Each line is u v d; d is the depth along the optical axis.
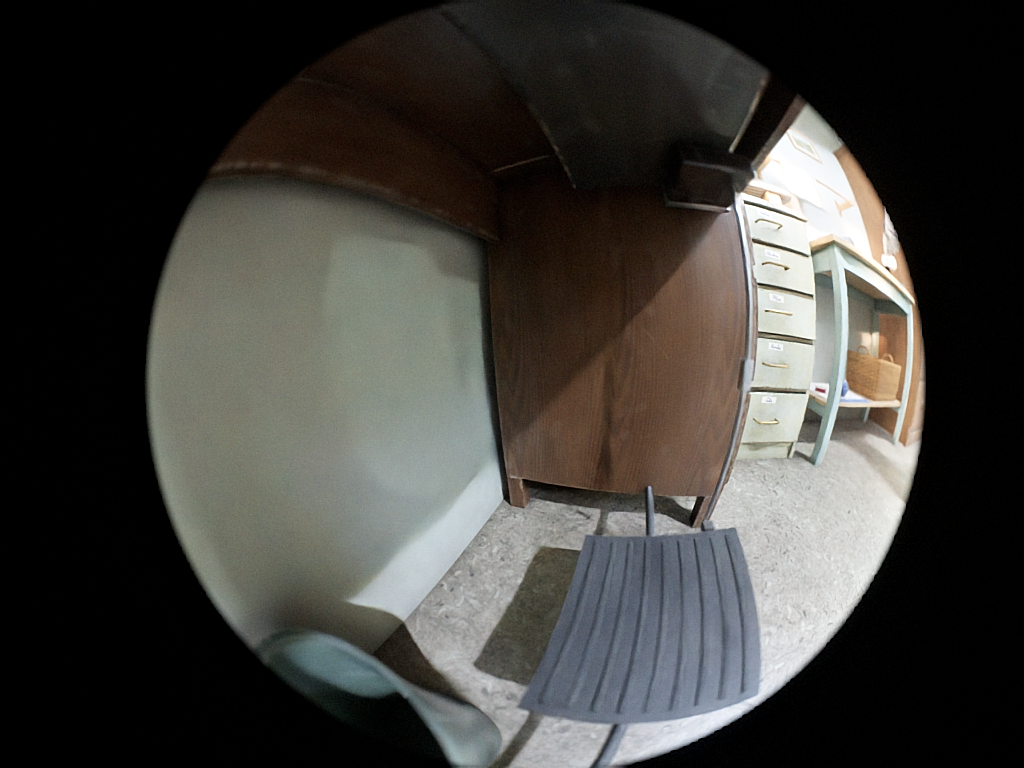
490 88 0.120
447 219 0.272
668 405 0.370
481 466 0.488
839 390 0.320
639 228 0.314
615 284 0.355
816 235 0.423
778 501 0.361
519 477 0.522
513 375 0.461
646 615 0.161
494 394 0.535
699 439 0.361
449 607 0.274
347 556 0.179
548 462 0.483
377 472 0.249
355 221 0.185
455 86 0.106
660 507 0.493
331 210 0.150
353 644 0.117
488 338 0.500
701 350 0.328
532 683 0.101
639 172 0.227
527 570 0.368
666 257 0.312
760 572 0.213
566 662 0.125
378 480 0.249
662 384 0.366
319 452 0.176
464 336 0.421
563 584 0.331
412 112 0.130
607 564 0.254
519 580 0.344
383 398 0.264
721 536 0.225
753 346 0.288
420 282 0.307
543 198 0.352
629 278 0.344
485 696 0.113
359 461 0.225
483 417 0.494
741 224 0.170
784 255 0.368
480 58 0.067
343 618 0.130
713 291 0.297
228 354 0.078
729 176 0.140
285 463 0.135
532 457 0.494
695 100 0.066
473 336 0.448
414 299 0.301
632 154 0.188
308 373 0.167
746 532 0.326
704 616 0.125
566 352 0.413
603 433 0.425
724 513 0.409
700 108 0.074
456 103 0.136
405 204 0.204
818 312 0.554
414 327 0.308
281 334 0.133
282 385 0.138
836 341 0.317
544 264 0.387
